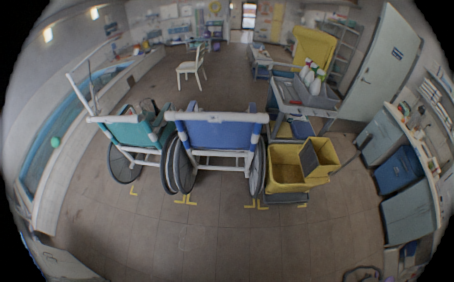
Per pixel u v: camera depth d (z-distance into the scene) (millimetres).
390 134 1058
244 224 1179
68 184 1191
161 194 1322
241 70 3132
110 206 1159
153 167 1513
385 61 867
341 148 1746
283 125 1227
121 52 4281
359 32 1547
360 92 1300
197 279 841
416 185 606
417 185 592
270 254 996
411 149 921
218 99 2336
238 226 1167
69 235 779
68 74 940
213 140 954
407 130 797
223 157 1631
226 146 1006
